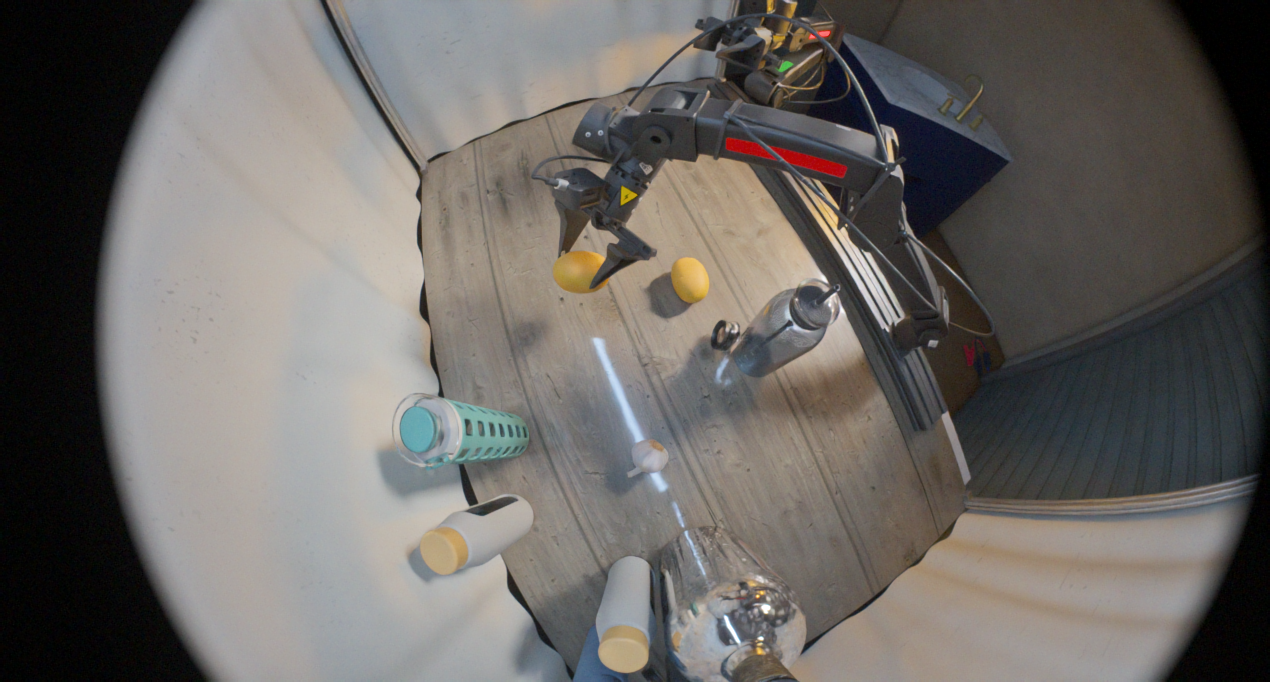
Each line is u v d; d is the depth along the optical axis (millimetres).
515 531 359
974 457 937
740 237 642
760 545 475
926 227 1512
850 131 271
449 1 319
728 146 305
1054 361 986
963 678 167
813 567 467
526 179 638
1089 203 737
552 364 530
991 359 1563
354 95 314
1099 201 674
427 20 329
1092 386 608
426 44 375
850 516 501
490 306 547
